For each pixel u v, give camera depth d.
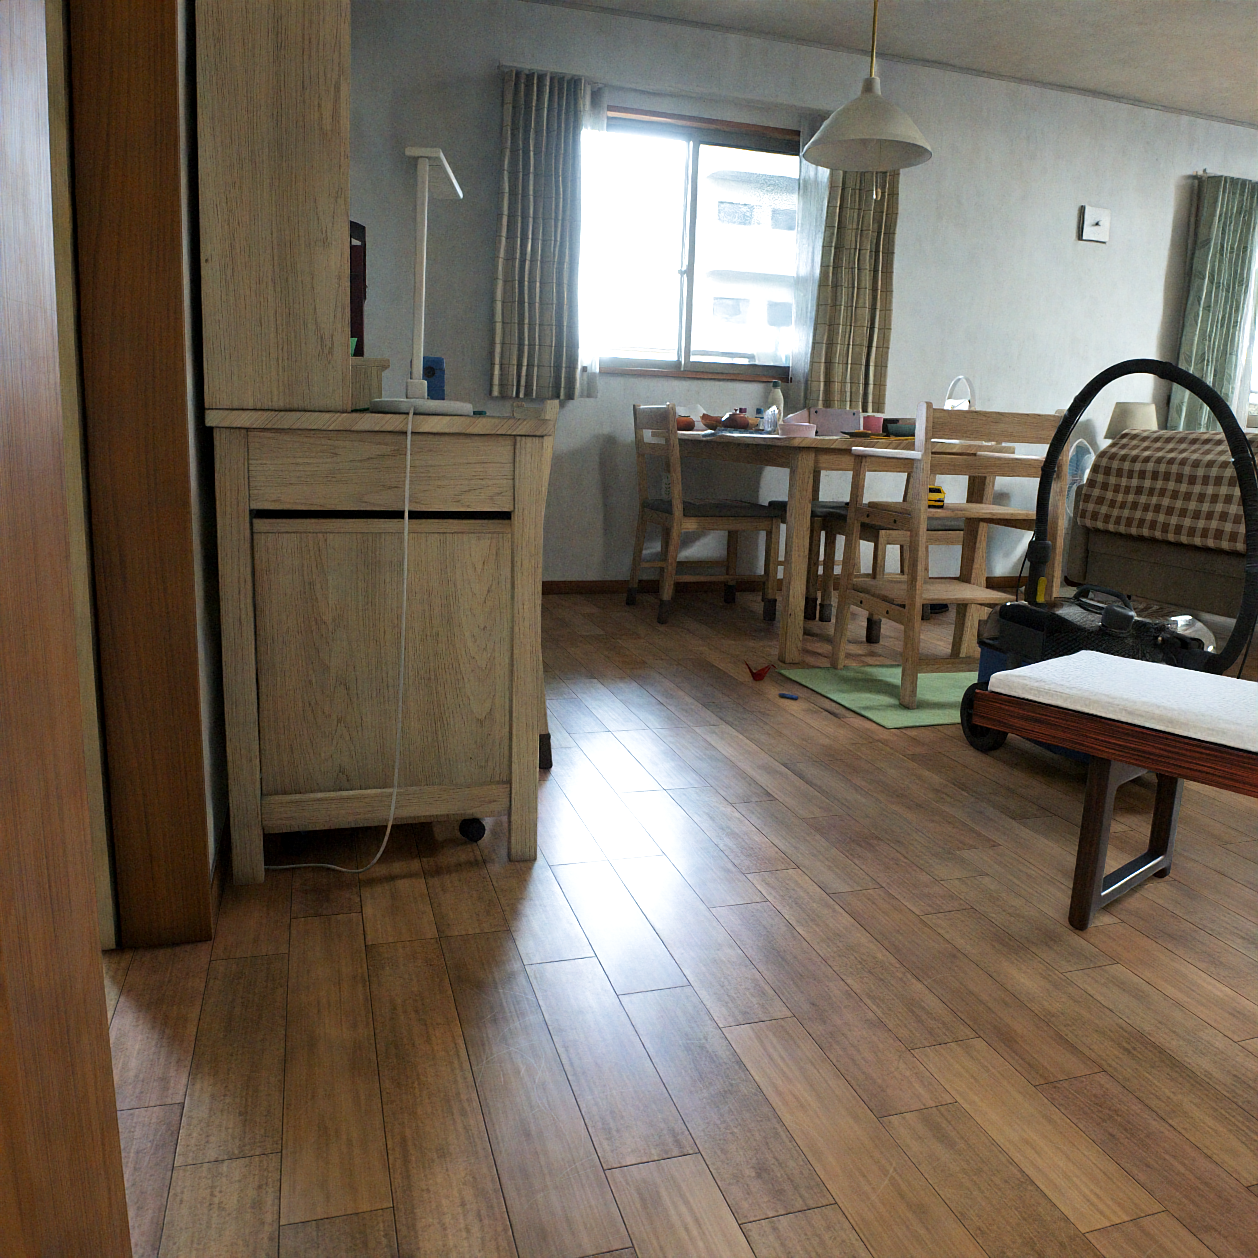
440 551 1.678
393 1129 1.069
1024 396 5.010
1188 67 4.393
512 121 3.965
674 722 2.612
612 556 4.542
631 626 3.840
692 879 1.705
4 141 0.290
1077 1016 1.325
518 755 1.712
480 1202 0.971
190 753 1.383
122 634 1.328
